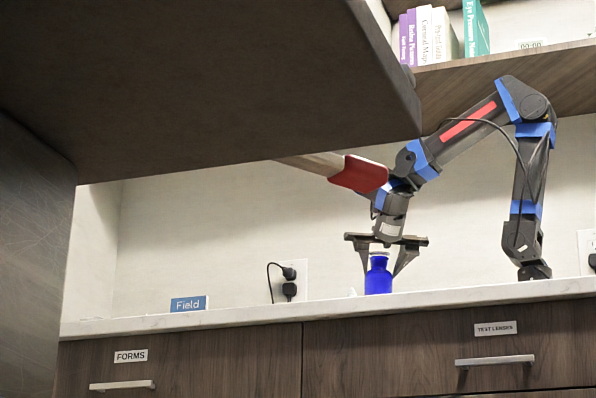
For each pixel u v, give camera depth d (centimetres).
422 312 182.0
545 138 194.9
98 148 79.3
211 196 276.5
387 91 70.2
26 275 73.4
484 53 249.7
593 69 229.3
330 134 76.2
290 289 255.0
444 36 245.8
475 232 246.9
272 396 185.8
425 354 179.0
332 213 262.0
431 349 179.0
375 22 67.3
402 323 182.6
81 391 199.8
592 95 239.9
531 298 174.8
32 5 61.8
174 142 78.0
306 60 66.7
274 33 63.9
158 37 64.7
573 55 224.2
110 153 80.0
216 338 194.1
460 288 179.2
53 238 77.2
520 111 196.4
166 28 63.7
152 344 198.3
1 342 69.8
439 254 247.9
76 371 201.9
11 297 71.5
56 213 78.0
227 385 189.7
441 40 245.7
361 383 181.0
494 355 174.8
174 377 194.0
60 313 76.9
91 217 270.1
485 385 173.4
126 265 277.5
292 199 267.6
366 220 258.0
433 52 245.2
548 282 174.3
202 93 71.0
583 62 226.7
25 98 72.3
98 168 82.6
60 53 66.7
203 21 62.9
